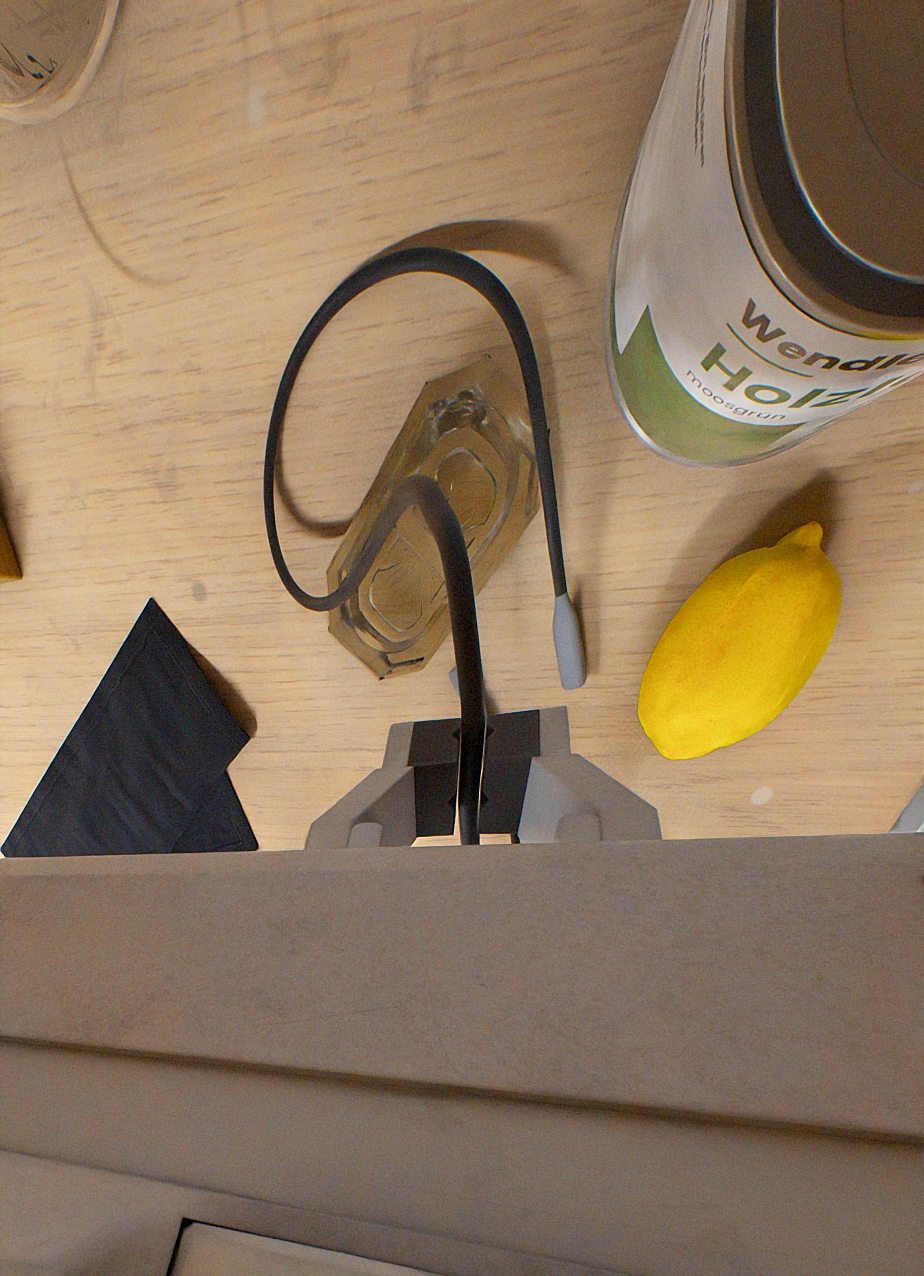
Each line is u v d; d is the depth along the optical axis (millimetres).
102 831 333
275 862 77
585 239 157
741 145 85
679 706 185
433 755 94
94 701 289
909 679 195
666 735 197
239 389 198
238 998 65
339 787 282
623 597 204
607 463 183
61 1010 72
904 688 197
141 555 240
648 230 123
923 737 204
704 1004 51
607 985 55
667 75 115
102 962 74
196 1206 53
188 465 216
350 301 177
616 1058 51
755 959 52
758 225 89
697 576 194
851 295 93
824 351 103
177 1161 59
